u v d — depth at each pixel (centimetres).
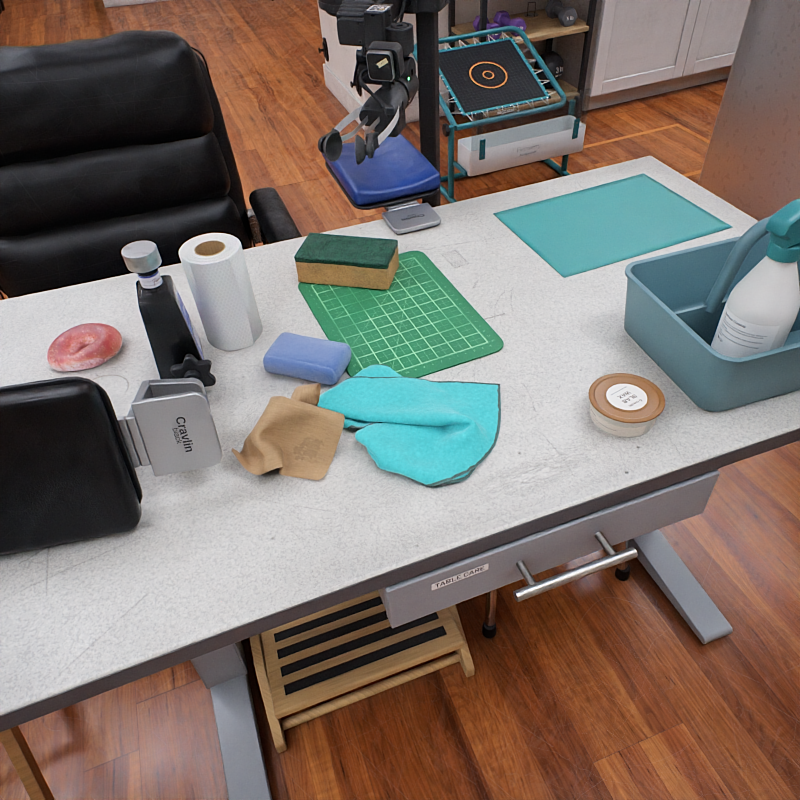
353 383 86.3
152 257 80.1
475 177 296.0
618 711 128.7
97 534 70.2
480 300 101.0
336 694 119.3
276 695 119.6
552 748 124.4
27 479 67.3
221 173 139.2
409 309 99.6
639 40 322.7
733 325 77.8
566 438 79.6
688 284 93.9
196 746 127.5
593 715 128.3
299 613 66.4
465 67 276.3
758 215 240.7
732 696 130.1
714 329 86.0
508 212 119.9
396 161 128.0
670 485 78.0
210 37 460.4
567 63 341.8
